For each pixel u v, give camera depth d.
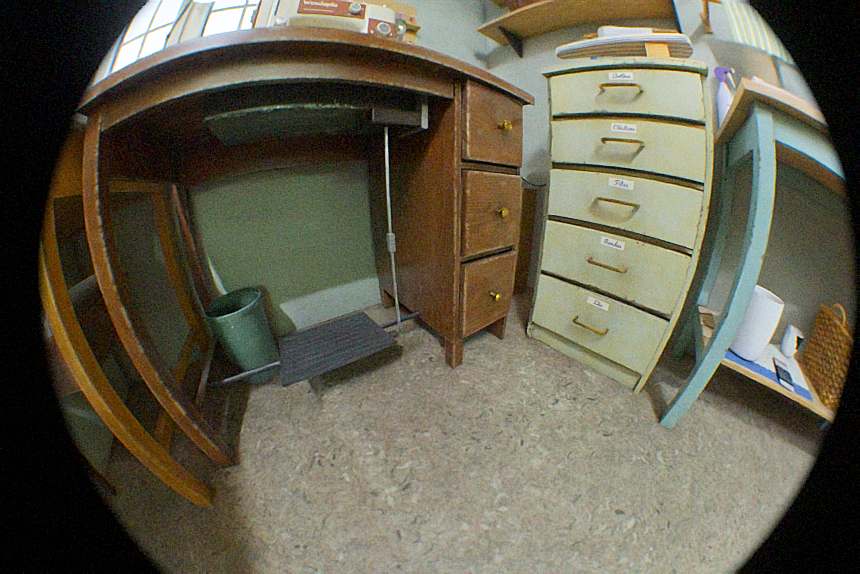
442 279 0.578
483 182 0.478
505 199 0.541
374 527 0.254
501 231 0.568
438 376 0.630
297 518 0.232
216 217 0.506
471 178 0.454
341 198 0.777
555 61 0.681
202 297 0.487
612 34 0.397
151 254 0.358
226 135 0.279
